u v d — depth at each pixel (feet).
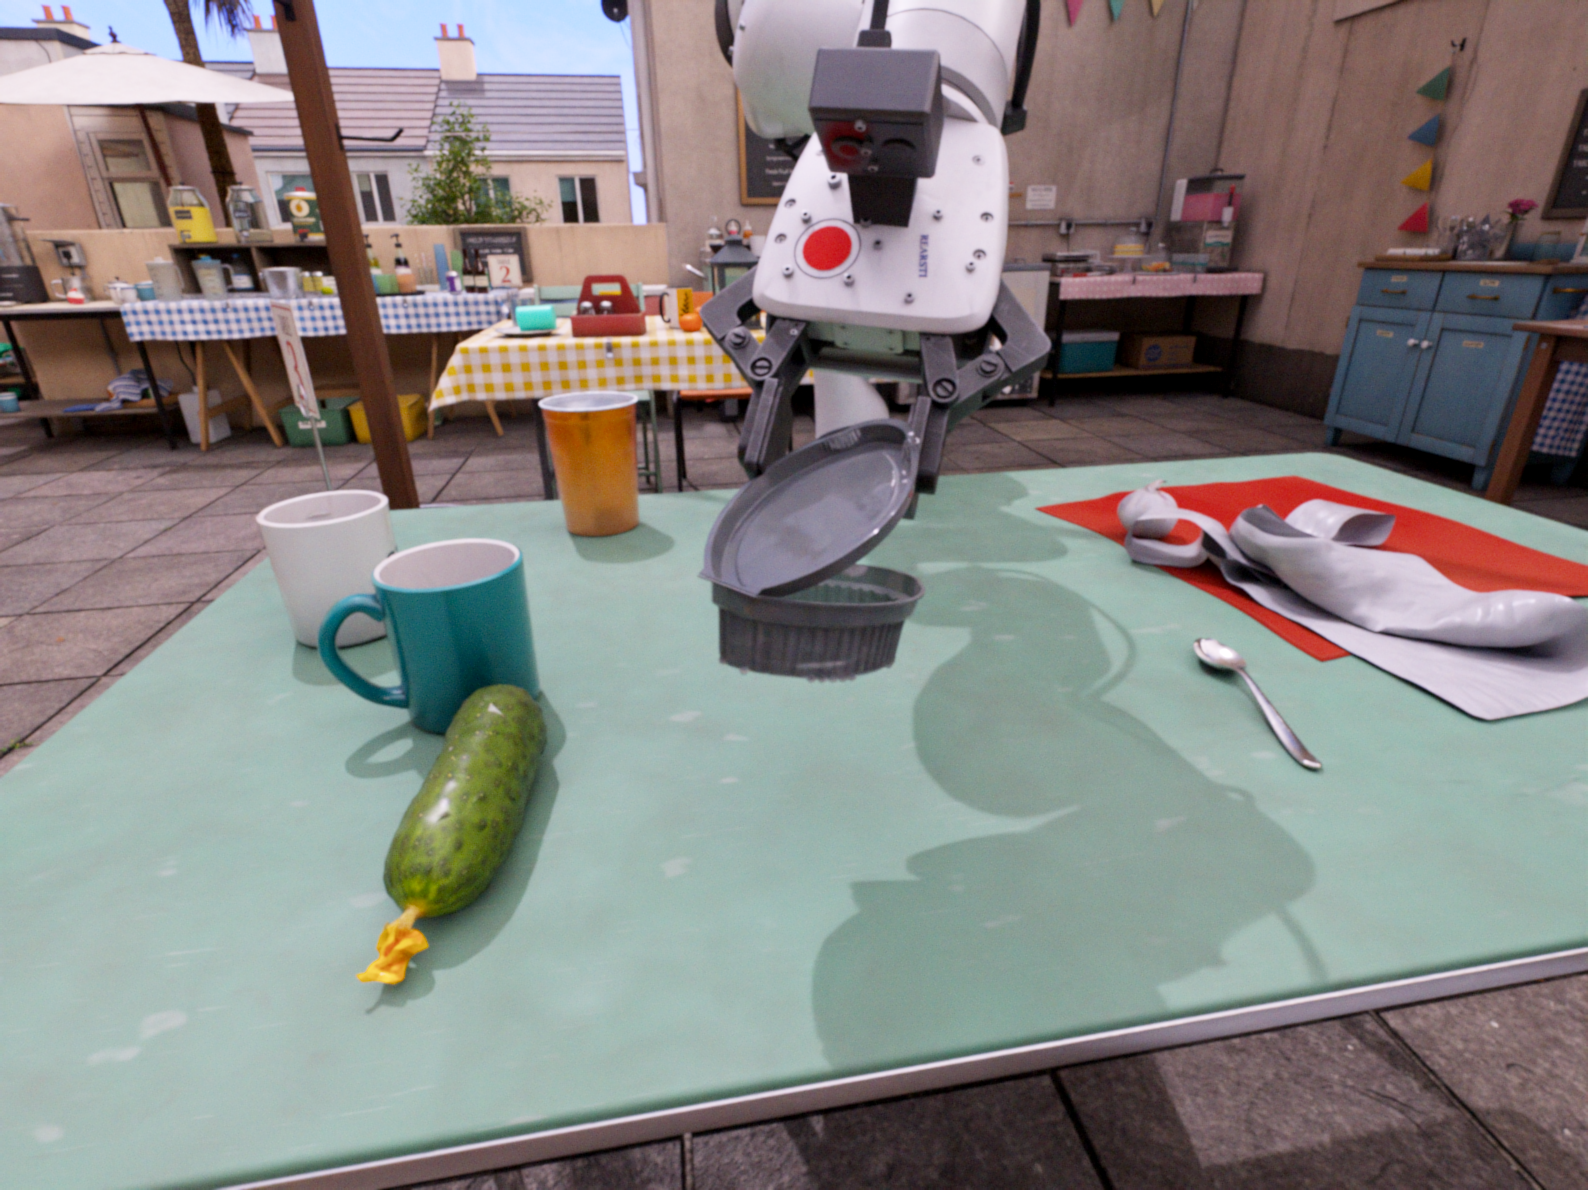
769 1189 2.985
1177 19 16.035
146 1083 0.884
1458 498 2.739
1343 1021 3.586
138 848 1.232
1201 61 16.414
